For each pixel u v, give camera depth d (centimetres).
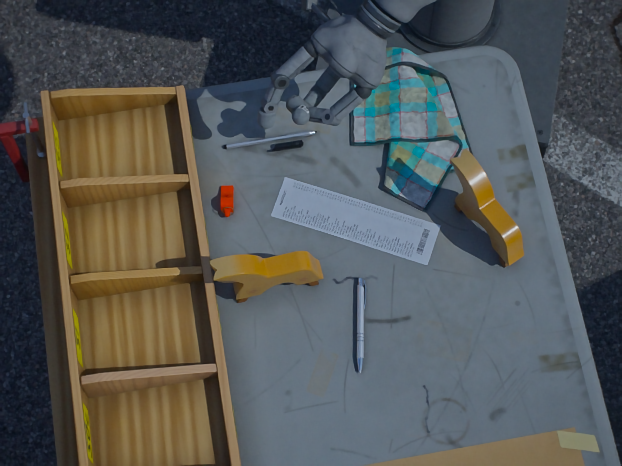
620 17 289.0
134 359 182.4
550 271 188.4
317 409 181.0
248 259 177.3
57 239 180.9
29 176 192.8
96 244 188.8
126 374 175.1
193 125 197.1
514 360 183.5
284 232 190.7
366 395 181.7
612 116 280.0
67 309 177.2
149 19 289.2
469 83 199.6
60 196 184.3
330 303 186.7
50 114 188.1
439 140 194.4
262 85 199.6
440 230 190.7
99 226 189.8
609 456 178.5
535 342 184.5
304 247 189.8
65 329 176.2
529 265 188.7
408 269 188.5
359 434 179.7
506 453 178.6
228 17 289.3
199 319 184.5
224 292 187.3
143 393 180.6
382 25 175.9
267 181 193.7
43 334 262.5
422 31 249.8
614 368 259.6
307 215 191.6
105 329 184.0
